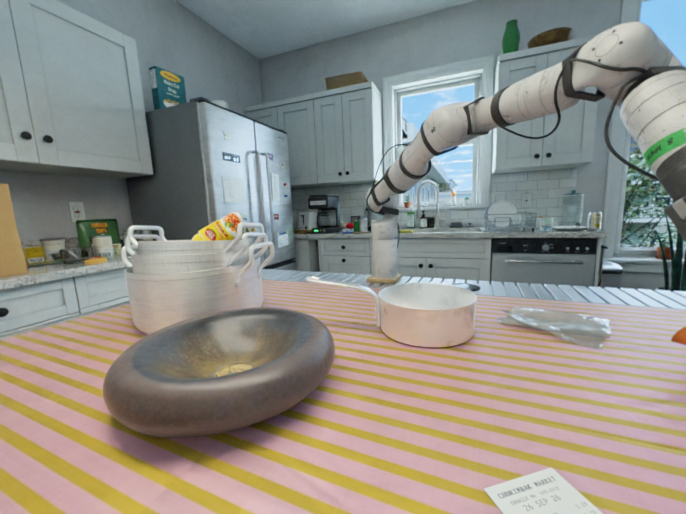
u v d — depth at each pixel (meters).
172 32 2.288
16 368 0.544
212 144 1.689
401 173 0.827
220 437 0.355
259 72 3.247
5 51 1.238
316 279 0.654
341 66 2.922
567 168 2.377
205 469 0.311
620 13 2.132
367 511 0.261
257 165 2.061
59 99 1.411
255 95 3.194
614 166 2.263
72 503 0.279
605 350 0.524
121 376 0.363
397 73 2.743
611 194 2.296
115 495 0.286
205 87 2.585
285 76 3.156
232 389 0.332
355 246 2.516
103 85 1.580
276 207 2.270
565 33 2.048
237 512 0.265
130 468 0.316
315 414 0.389
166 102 1.876
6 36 1.240
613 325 0.627
